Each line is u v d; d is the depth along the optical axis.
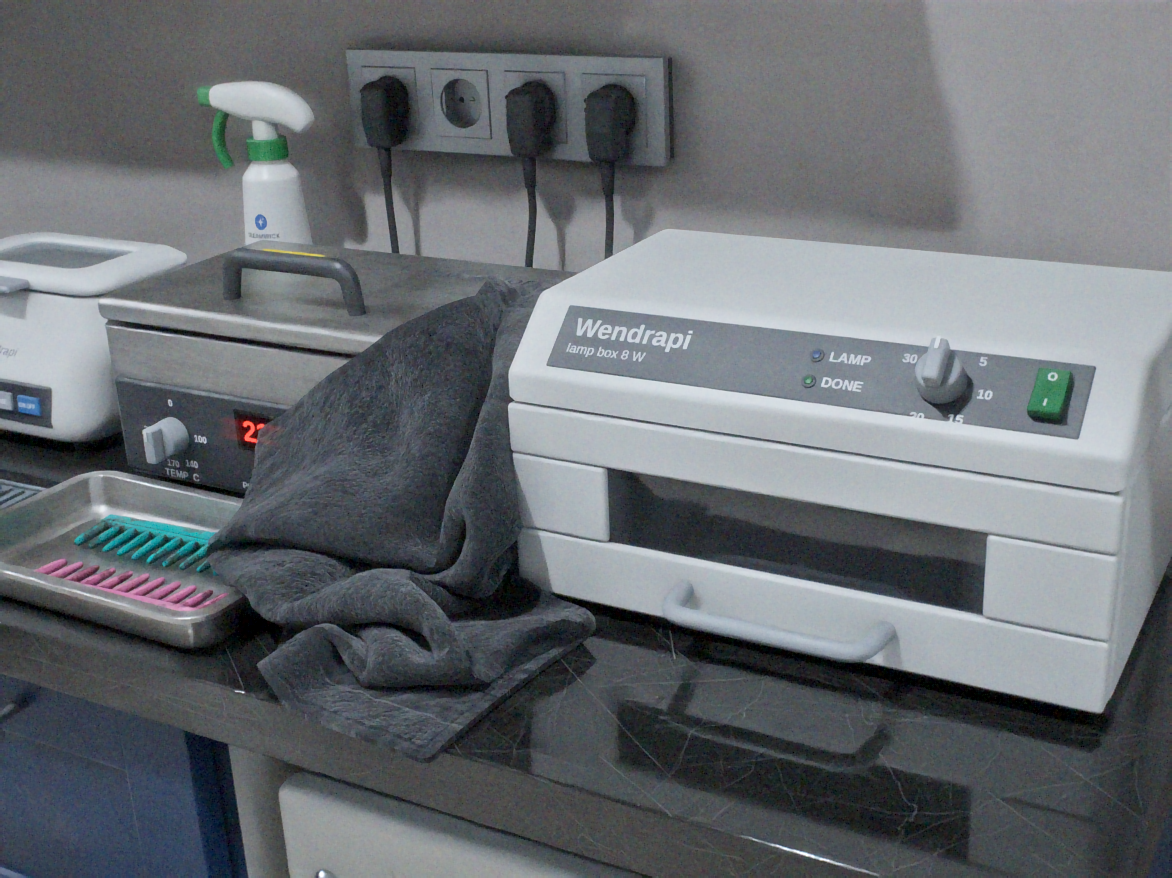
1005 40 1.026
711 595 0.858
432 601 0.828
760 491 0.818
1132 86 0.996
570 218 1.244
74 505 1.067
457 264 1.118
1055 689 0.772
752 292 0.872
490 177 1.269
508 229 1.278
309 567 0.898
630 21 1.157
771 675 0.836
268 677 0.824
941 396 0.756
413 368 0.942
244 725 0.854
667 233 1.013
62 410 1.182
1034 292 0.847
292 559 0.903
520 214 1.267
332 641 0.840
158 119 1.430
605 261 0.952
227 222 1.432
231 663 0.876
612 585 0.890
